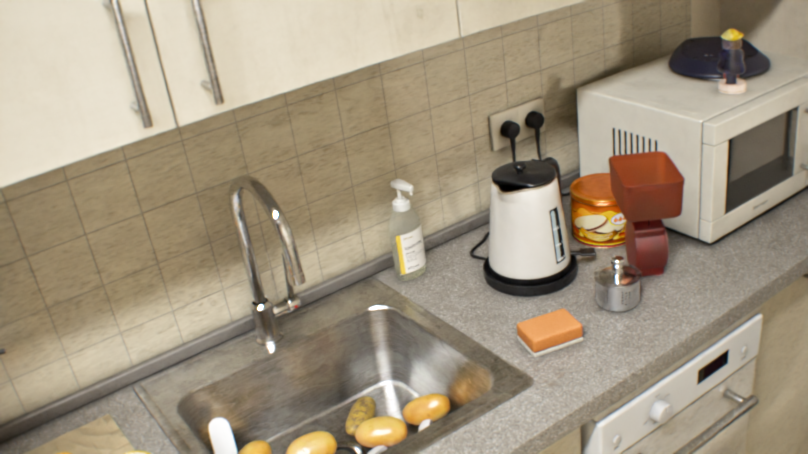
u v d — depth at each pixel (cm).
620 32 191.0
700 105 159.4
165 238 142.6
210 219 146.5
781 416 183.9
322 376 157.6
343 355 159.0
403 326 157.5
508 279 157.4
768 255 158.3
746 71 169.0
